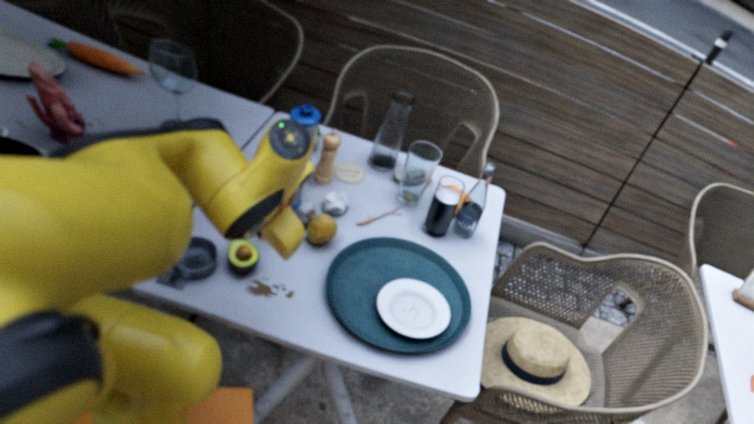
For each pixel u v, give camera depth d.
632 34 2.076
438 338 1.131
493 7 1.898
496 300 1.726
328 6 1.714
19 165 0.306
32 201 0.292
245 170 0.576
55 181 0.310
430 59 1.992
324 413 1.595
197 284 0.842
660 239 2.809
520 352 1.519
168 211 0.385
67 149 0.383
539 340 1.574
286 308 0.952
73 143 0.385
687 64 2.199
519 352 1.520
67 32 1.041
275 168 0.599
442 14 1.870
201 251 0.883
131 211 0.344
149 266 0.372
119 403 0.558
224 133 0.570
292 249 0.792
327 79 1.930
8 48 0.936
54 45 0.991
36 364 0.284
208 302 0.838
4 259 0.286
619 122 2.344
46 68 0.940
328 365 1.414
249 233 0.620
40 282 0.300
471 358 1.154
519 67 2.098
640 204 2.651
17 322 0.286
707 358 2.913
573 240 2.773
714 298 1.832
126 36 1.627
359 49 1.880
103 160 0.372
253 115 1.205
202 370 0.551
